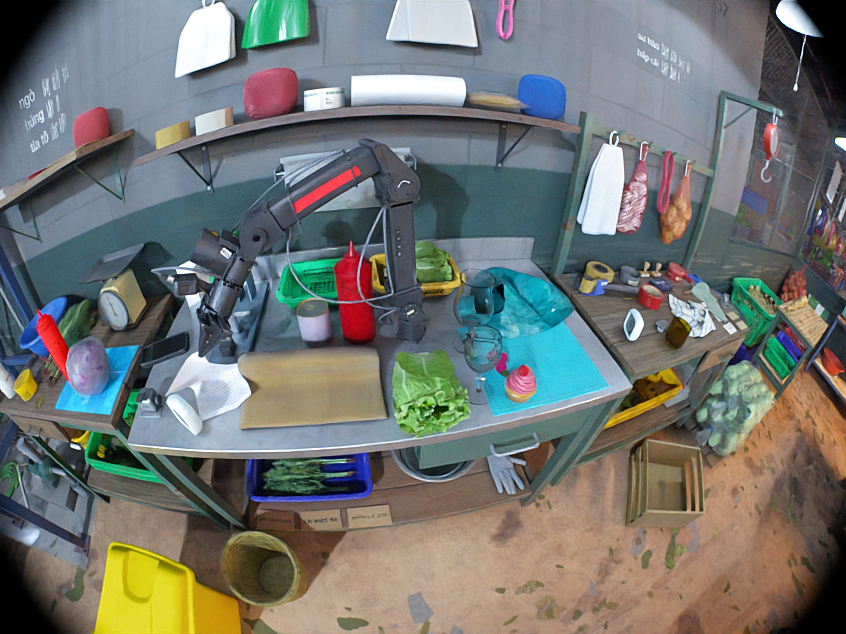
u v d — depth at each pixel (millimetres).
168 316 967
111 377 582
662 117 854
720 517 887
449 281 908
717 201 1154
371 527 973
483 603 831
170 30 396
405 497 1052
